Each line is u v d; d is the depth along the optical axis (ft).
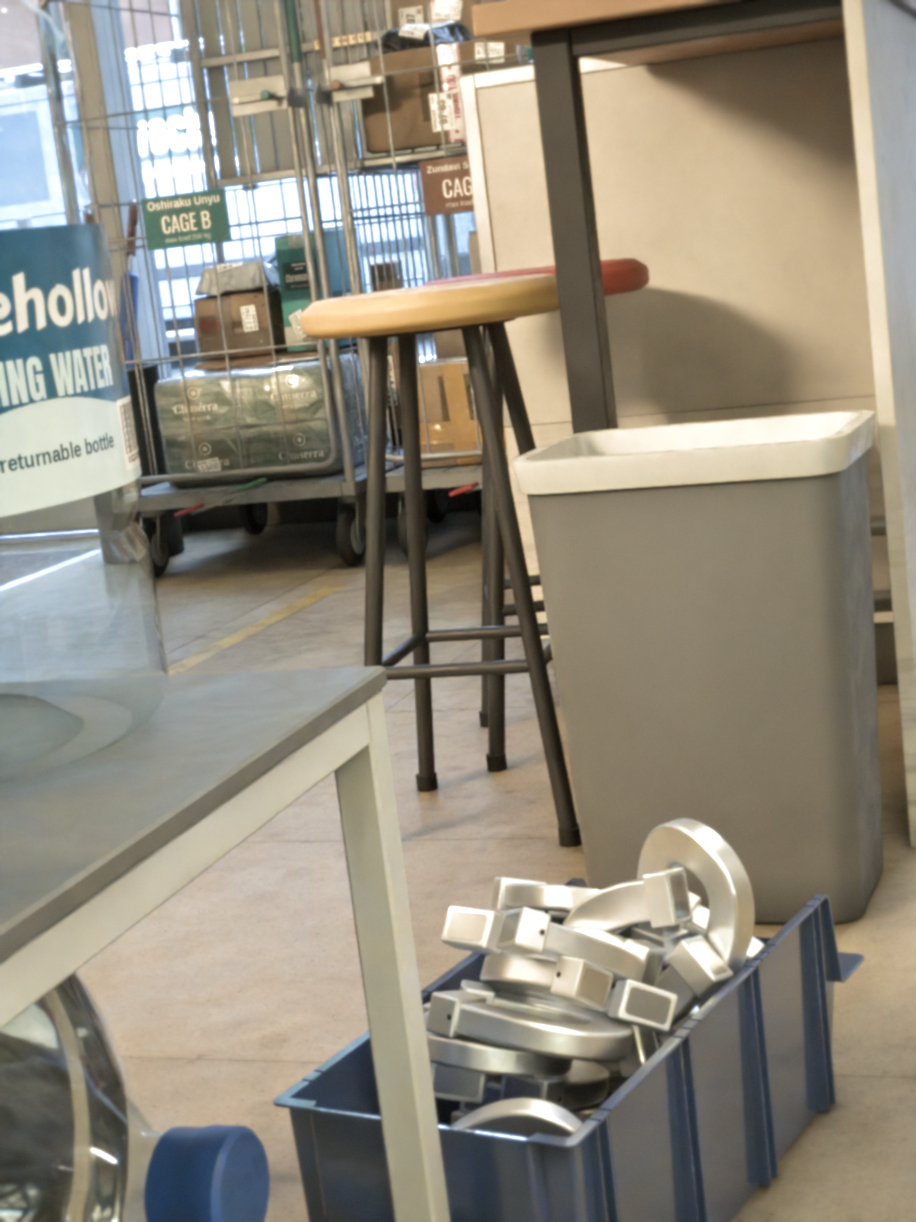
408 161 13.404
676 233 8.809
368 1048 4.294
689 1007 4.399
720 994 4.301
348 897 6.925
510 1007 4.237
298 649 11.387
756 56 8.538
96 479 3.055
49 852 2.623
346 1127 3.936
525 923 4.080
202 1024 5.920
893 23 7.034
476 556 13.910
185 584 14.218
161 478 14.221
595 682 6.164
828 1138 4.733
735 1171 4.409
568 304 6.773
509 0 6.521
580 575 6.092
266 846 7.643
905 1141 4.671
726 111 8.627
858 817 6.071
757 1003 4.484
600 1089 4.217
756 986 4.475
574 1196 3.734
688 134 8.700
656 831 4.519
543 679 7.164
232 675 3.611
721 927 4.387
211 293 15.249
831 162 8.534
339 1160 3.965
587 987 4.078
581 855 7.079
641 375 8.996
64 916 2.490
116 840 2.642
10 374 2.902
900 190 6.948
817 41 8.445
